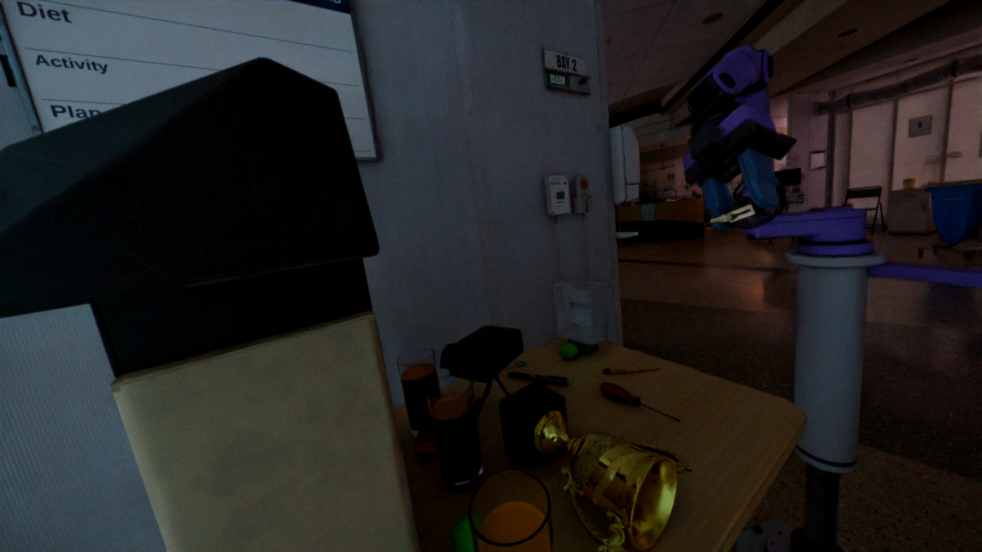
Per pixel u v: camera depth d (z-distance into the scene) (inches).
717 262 199.48
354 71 26.93
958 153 200.33
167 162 5.83
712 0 148.41
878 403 63.07
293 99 7.24
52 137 5.43
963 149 198.39
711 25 170.99
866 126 235.97
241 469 7.43
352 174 7.62
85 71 18.91
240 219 6.22
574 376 26.94
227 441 7.25
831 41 157.42
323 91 7.75
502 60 35.54
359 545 9.13
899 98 219.03
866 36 156.52
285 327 8.30
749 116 14.67
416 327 31.93
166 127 5.94
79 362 19.79
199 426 6.95
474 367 19.38
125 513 21.31
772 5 146.62
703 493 15.17
